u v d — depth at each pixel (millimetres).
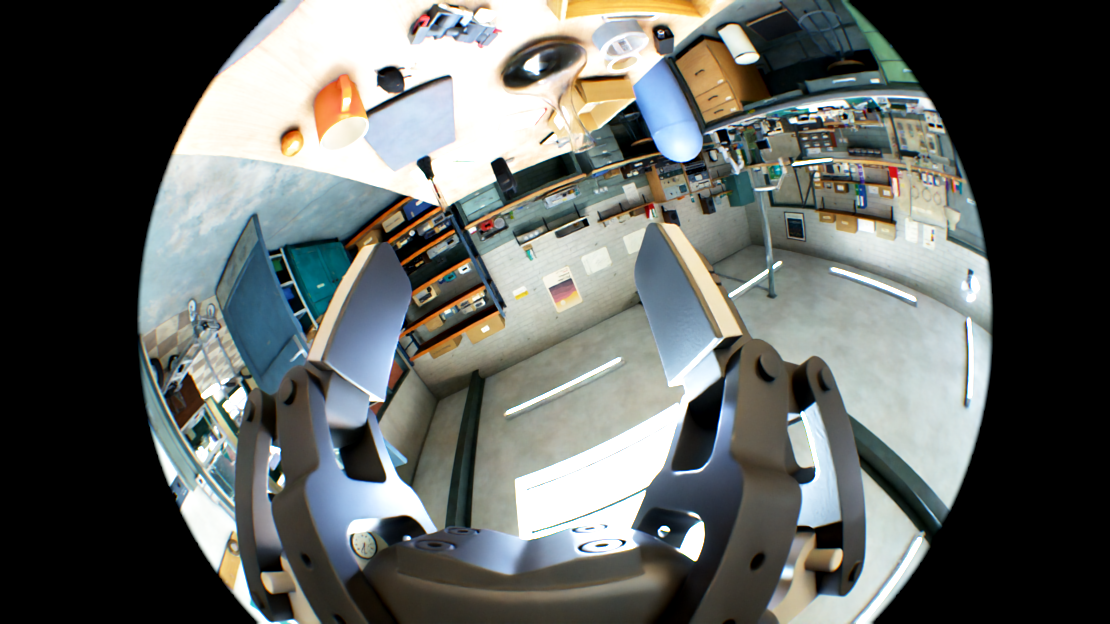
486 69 292
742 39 589
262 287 725
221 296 528
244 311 687
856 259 1747
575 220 3040
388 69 160
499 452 2269
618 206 3280
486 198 2422
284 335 872
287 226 1005
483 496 1814
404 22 92
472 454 2348
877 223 1088
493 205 2467
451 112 373
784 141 2065
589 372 2878
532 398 2878
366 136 273
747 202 3313
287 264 1198
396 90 202
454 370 3655
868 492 391
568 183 2564
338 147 194
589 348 3336
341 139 193
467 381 3767
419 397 3296
